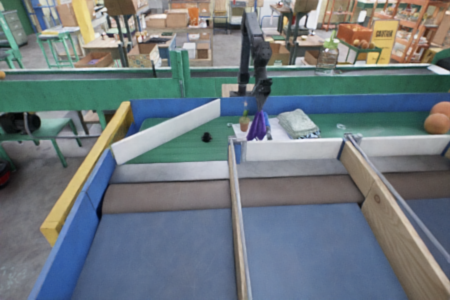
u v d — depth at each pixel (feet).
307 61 9.384
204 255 2.254
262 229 2.459
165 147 3.293
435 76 6.698
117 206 2.617
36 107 6.450
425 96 4.051
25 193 6.934
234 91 4.614
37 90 6.188
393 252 2.177
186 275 2.122
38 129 7.580
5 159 7.343
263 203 2.704
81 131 9.571
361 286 2.078
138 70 7.493
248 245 2.332
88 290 2.023
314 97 3.925
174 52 5.873
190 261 2.212
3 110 6.438
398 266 2.120
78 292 2.011
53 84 6.127
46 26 20.708
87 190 2.267
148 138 3.122
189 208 2.653
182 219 2.530
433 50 7.995
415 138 3.014
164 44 9.506
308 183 2.837
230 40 21.877
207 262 2.208
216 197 2.698
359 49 10.840
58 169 7.767
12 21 18.504
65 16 14.321
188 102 3.829
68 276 1.952
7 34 9.549
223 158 3.114
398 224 2.111
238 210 1.995
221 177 2.893
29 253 5.487
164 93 6.461
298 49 9.845
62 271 1.877
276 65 8.396
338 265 2.205
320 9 25.187
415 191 2.822
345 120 3.926
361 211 2.638
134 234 2.398
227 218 2.547
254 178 2.927
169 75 7.323
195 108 3.897
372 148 3.062
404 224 2.046
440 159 3.174
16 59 9.919
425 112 4.171
